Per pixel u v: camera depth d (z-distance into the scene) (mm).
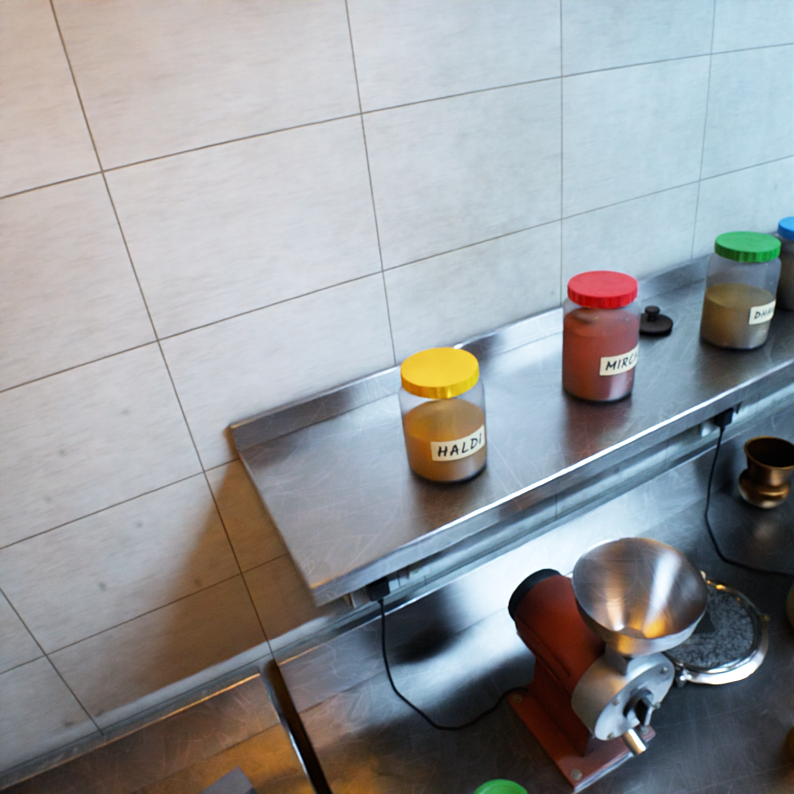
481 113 805
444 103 776
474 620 1238
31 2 542
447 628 1209
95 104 606
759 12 938
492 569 1190
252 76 663
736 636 1113
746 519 1379
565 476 738
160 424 791
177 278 722
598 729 837
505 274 937
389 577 1042
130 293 705
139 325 725
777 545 1304
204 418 816
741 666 1063
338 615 1096
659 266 1083
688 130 978
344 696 1140
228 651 1015
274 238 755
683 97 944
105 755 953
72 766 932
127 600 882
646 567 832
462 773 996
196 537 890
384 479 762
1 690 848
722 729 995
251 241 743
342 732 1081
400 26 709
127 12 583
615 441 768
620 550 835
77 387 722
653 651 716
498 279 935
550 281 983
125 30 589
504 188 871
